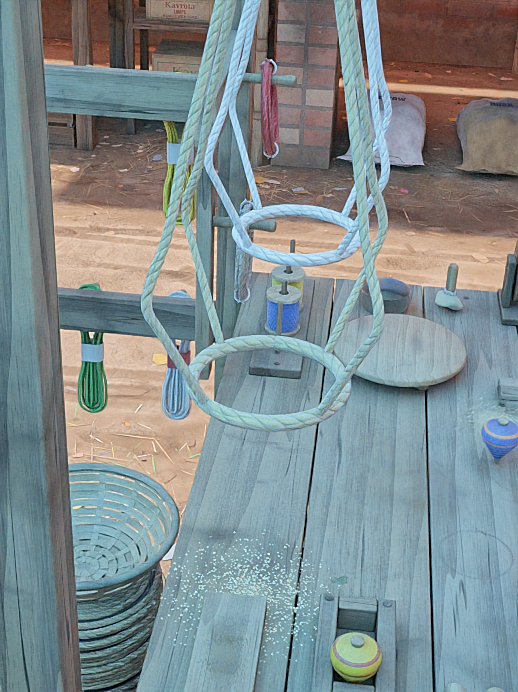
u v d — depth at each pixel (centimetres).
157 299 216.6
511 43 617.2
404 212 444.7
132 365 337.7
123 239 414.0
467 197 460.8
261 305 203.3
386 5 615.0
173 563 142.6
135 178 465.7
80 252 403.3
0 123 67.2
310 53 458.1
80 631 194.1
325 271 397.0
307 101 468.3
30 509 81.8
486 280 395.4
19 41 65.2
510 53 620.0
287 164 482.8
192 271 393.2
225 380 180.8
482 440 168.7
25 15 65.9
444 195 461.7
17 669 90.3
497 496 157.0
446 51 623.4
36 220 71.9
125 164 478.9
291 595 138.3
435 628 134.3
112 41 532.2
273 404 175.2
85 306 217.9
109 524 212.9
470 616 136.2
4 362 75.7
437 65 624.2
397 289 206.5
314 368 185.0
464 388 181.3
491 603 138.3
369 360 179.9
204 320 174.7
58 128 488.7
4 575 85.4
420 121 486.4
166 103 195.7
